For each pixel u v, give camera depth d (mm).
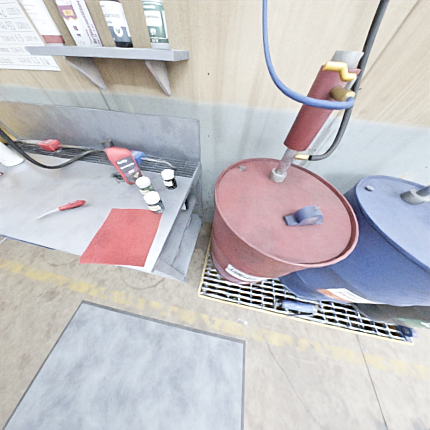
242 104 564
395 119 500
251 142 692
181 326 993
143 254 465
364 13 338
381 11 309
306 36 389
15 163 746
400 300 482
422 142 539
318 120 354
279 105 542
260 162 663
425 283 380
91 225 528
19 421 694
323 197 524
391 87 436
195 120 636
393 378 863
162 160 838
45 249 1303
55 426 694
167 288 1146
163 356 889
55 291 1091
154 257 461
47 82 635
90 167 763
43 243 473
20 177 688
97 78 561
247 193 520
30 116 795
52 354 864
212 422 734
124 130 755
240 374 853
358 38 372
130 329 966
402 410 779
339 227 437
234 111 592
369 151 612
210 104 587
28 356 854
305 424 742
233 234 404
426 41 350
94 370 833
